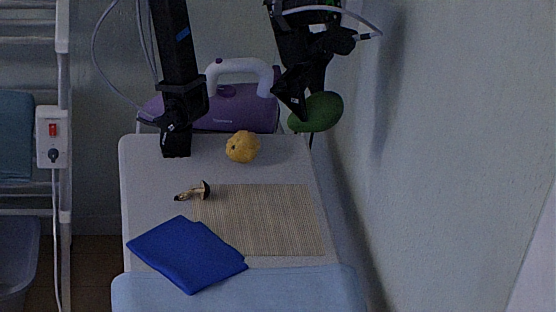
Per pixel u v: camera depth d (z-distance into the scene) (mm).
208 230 1880
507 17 1320
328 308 1750
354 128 2053
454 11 1506
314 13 1647
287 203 1951
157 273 1806
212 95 2126
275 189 1982
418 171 1668
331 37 1681
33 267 2773
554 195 895
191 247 1845
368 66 1952
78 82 2914
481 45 1406
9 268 3059
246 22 2802
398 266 1774
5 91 2770
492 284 1372
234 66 2083
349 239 2094
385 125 1846
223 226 1899
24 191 3164
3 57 2856
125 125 3013
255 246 1860
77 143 3051
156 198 1962
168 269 1793
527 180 1264
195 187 1982
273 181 2006
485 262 1395
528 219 1261
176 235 1871
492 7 1368
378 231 1891
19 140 2622
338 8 1618
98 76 2903
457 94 1495
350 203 2085
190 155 2059
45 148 2302
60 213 2445
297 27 1705
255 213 1928
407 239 1725
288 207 1943
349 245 2094
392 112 1804
